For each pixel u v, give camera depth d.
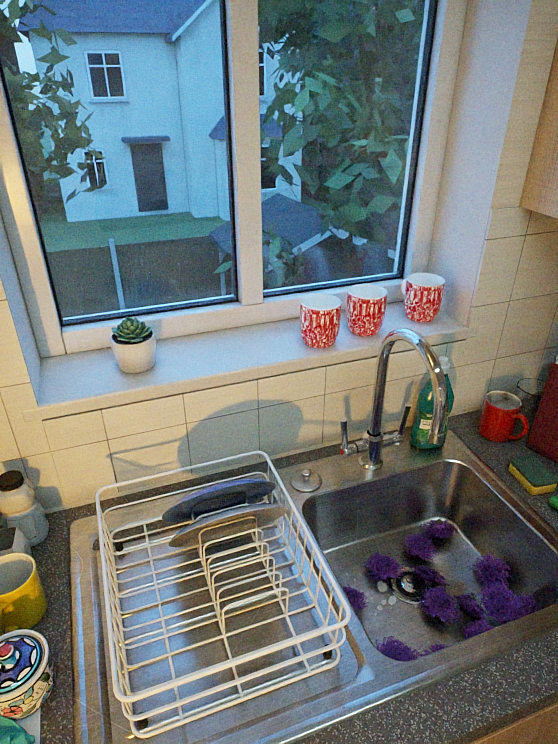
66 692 0.733
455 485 1.175
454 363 1.220
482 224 1.080
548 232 1.125
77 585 0.877
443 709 0.715
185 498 0.823
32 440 0.938
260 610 0.846
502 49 0.952
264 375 1.045
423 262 1.269
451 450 1.182
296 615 0.839
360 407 1.183
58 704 0.719
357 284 1.153
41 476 0.981
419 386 1.216
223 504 0.973
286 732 0.687
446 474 1.170
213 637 0.805
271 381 1.060
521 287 1.176
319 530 1.109
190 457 1.082
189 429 1.047
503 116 0.978
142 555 0.939
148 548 0.924
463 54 1.045
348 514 1.119
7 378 0.867
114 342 0.974
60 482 1.002
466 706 0.718
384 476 1.111
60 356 1.063
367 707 0.713
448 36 1.026
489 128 1.015
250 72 0.934
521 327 1.240
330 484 1.087
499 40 0.955
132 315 1.108
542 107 0.977
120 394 0.954
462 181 1.113
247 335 1.145
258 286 1.145
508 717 0.717
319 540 1.121
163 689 0.619
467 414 1.305
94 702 0.719
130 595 0.842
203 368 1.023
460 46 1.044
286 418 1.122
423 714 0.709
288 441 1.156
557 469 1.132
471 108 1.051
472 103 1.046
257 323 1.190
